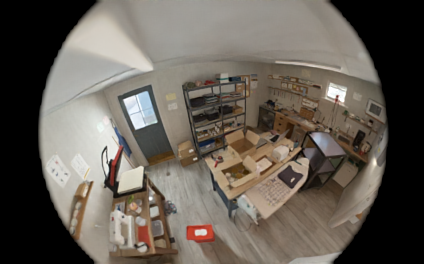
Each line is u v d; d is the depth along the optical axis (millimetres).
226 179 1087
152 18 190
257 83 3004
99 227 539
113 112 1754
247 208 857
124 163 1801
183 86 2209
